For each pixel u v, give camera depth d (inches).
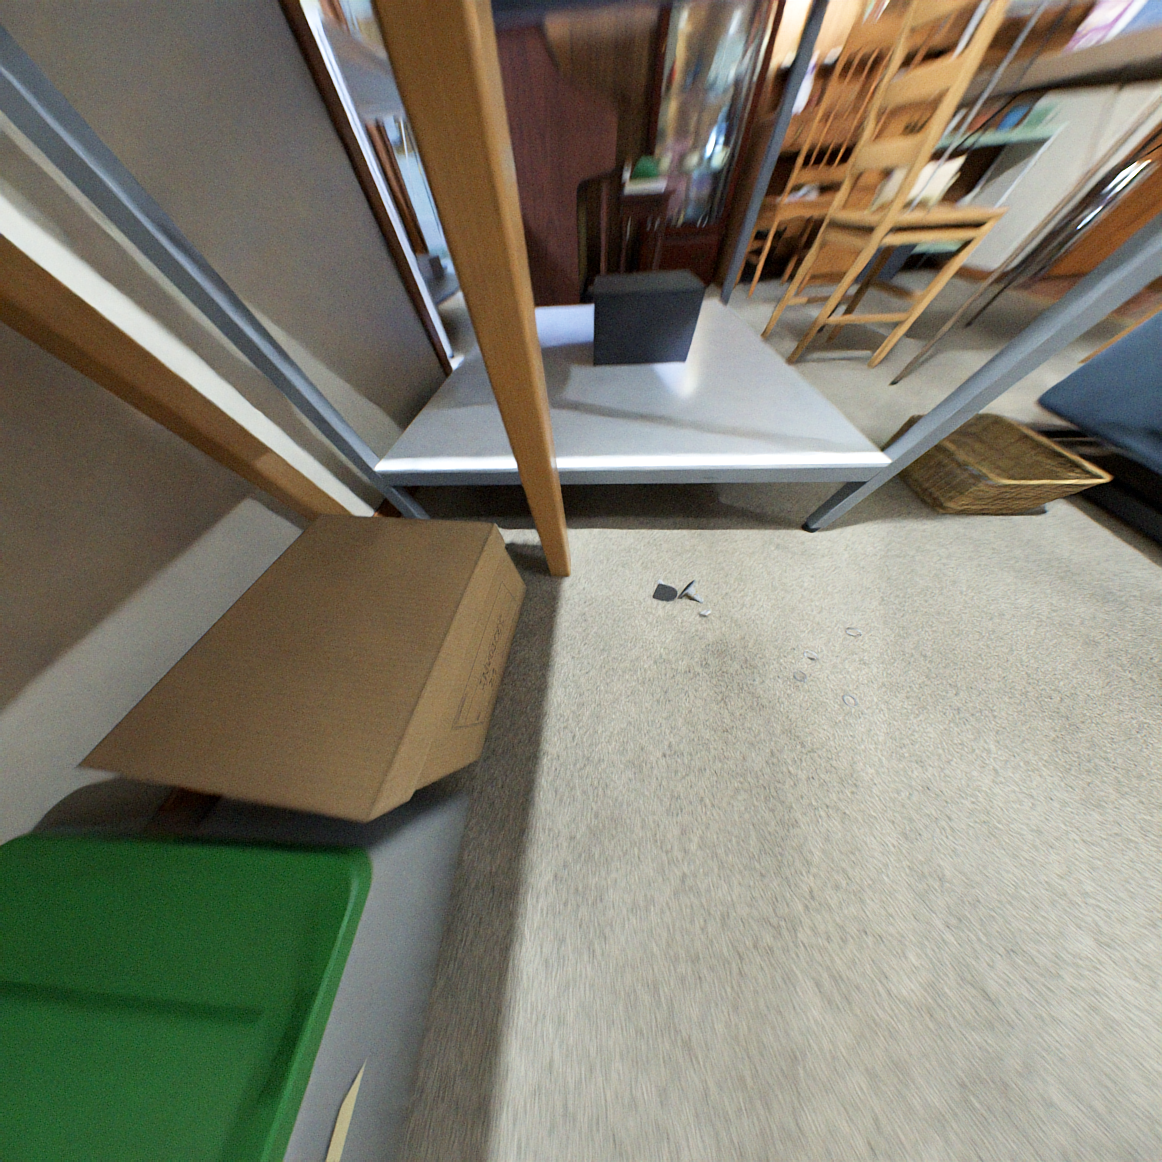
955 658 19.41
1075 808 14.71
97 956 7.17
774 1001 11.73
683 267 86.00
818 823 14.86
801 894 13.43
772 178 76.56
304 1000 6.55
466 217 6.55
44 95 8.65
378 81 45.85
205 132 15.39
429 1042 11.59
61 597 11.76
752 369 29.21
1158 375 21.66
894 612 21.62
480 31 4.82
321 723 10.14
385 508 28.83
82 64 11.77
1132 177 56.34
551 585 24.74
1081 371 25.24
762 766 16.41
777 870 13.93
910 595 22.40
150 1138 5.70
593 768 16.76
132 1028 6.50
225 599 16.97
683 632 21.52
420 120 5.47
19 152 10.59
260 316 18.15
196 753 9.77
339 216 23.18
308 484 17.48
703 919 13.13
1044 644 19.66
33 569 11.16
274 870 7.88
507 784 16.54
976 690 18.19
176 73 14.30
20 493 10.85
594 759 17.02
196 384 15.42
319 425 18.32
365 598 13.27
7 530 10.64
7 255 8.48
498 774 16.85
